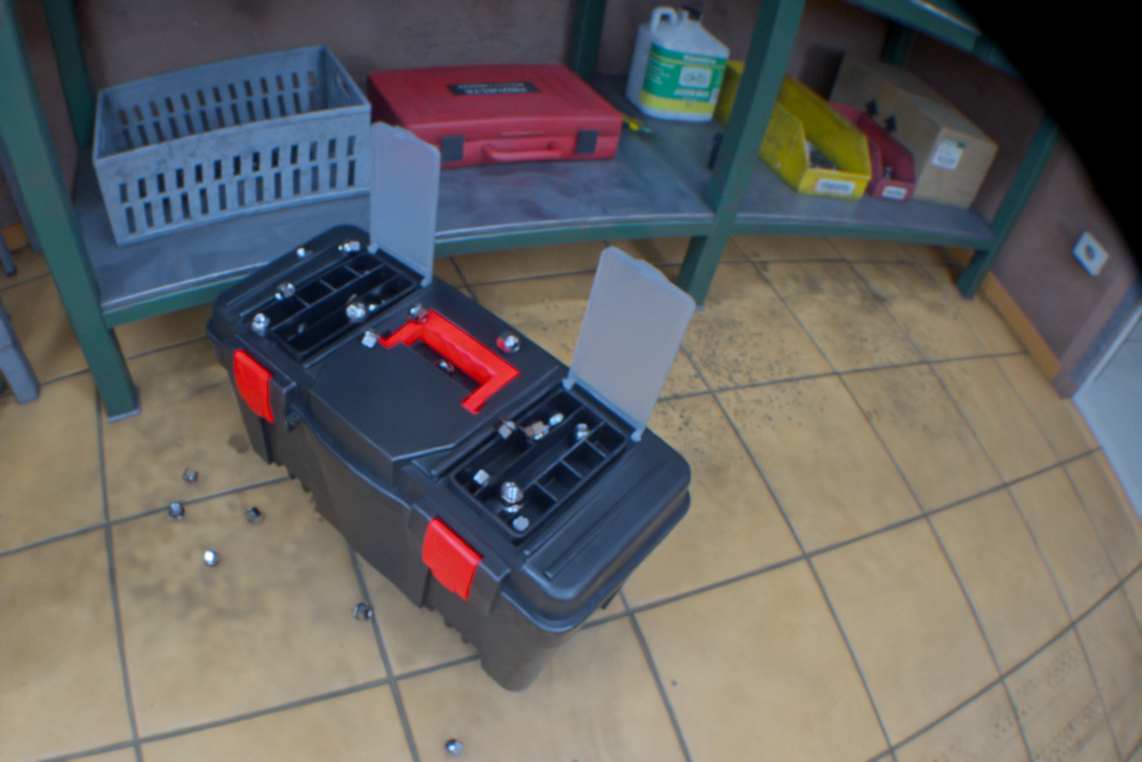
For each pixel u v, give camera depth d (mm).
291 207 1048
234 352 844
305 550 1045
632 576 1028
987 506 1103
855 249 1458
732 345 1252
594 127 1065
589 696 948
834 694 940
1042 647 964
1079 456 1193
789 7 677
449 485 737
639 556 749
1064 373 1240
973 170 1123
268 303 854
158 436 1140
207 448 1127
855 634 983
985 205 1305
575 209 1056
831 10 1171
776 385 1210
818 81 1405
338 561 1038
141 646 979
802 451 1140
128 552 1045
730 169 983
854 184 1129
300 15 1121
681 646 979
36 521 1070
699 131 1236
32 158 702
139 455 1123
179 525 1065
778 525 1070
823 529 1068
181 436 1139
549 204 1059
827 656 968
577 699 947
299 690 953
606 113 1058
